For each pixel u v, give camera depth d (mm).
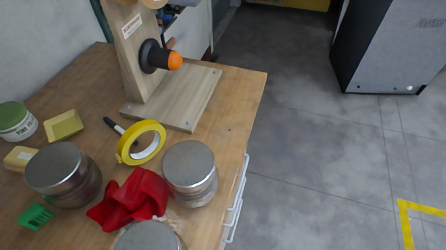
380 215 1352
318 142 1679
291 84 2068
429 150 1623
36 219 454
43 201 509
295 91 2012
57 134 618
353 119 1808
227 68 789
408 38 1541
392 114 1835
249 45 2454
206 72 749
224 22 2755
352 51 1820
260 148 1655
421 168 1537
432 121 1785
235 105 682
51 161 437
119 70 791
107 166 562
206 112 666
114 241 457
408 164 1557
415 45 1576
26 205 504
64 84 750
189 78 732
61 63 816
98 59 832
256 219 1350
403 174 1512
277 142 1684
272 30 2637
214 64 804
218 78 737
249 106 679
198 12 1846
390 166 1550
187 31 1734
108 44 891
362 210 1372
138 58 585
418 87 1874
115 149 592
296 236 1289
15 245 455
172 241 348
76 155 445
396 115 1828
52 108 684
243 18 2816
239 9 2962
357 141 1679
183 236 461
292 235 1292
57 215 490
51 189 411
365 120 1801
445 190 1441
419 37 1532
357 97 1958
